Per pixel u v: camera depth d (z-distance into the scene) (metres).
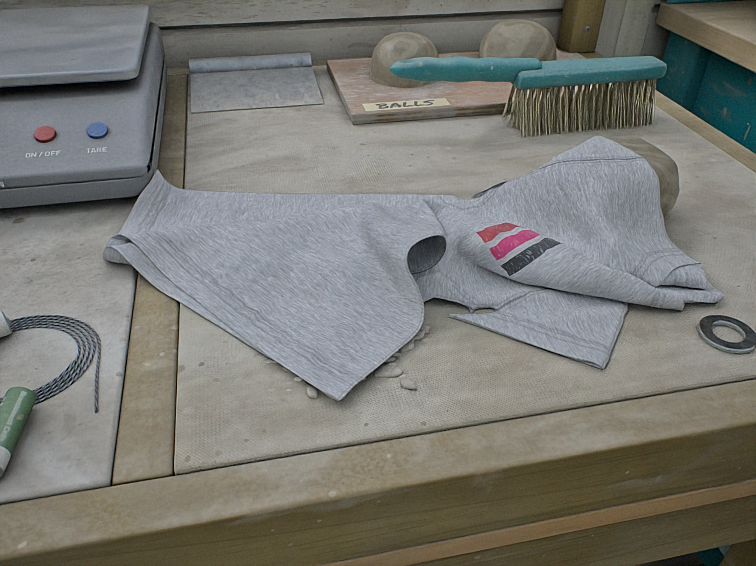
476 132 0.645
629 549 0.440
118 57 0.553
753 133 0.800
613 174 0.460
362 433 0.337
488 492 0.334
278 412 0.348
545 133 0.645
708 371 0.377
